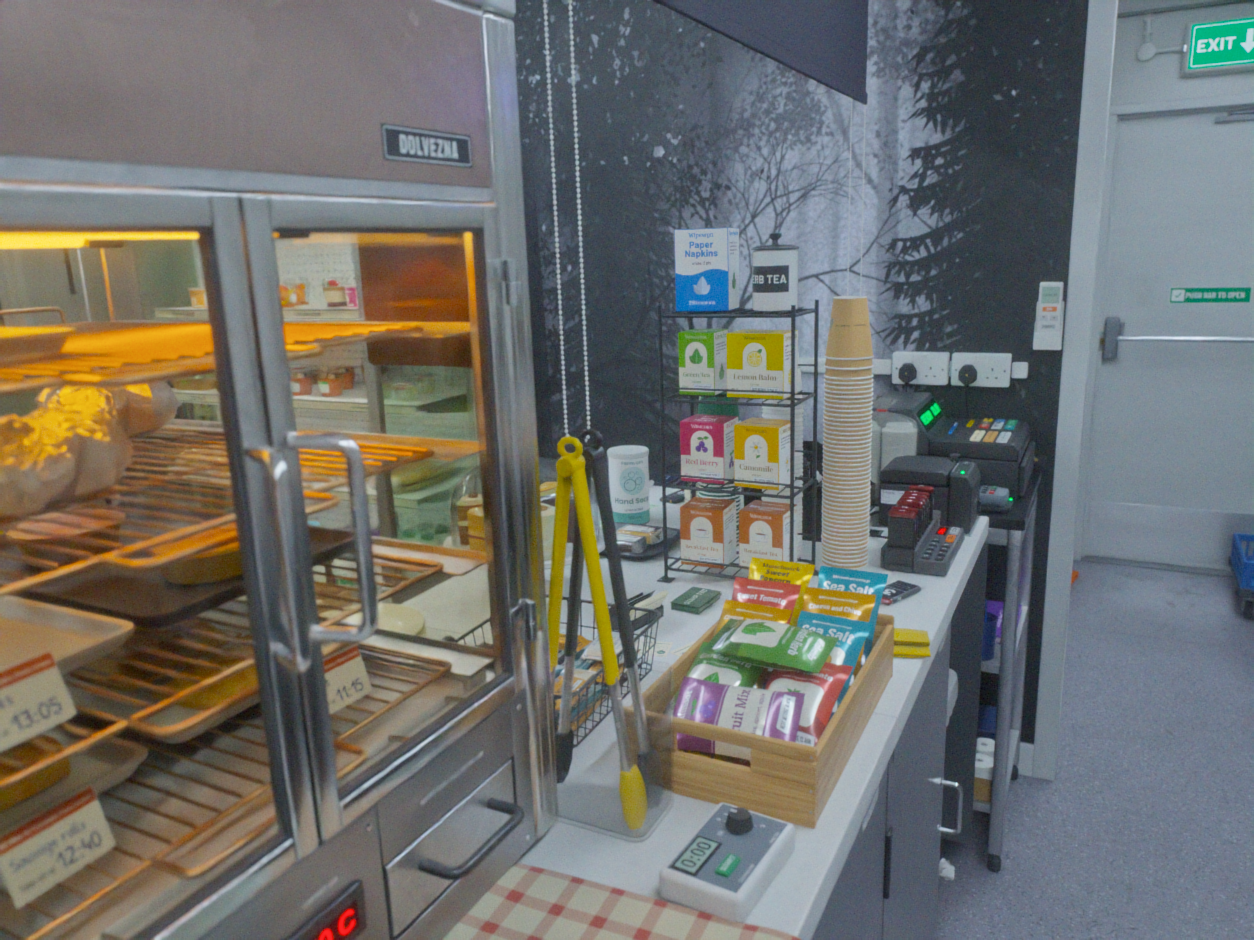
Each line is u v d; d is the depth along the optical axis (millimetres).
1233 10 3710
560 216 2979
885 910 1320
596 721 1241
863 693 1170
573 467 926
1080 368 2385
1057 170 2319
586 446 975
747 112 2636
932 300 2521
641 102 2772
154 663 901
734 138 2669
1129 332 4176
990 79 2342
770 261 1568
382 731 848
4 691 580
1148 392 4194
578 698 1156
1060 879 2248
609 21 2762
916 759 1471
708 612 1602
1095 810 2511
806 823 1002
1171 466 4218
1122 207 4083
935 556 1752
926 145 2443
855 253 2586
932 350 2550
